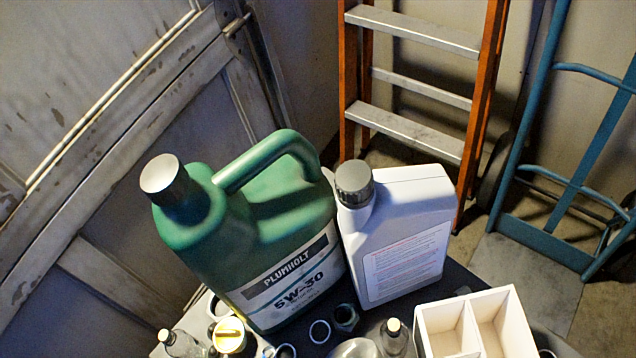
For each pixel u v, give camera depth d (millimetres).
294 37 1098
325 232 454
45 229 658
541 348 497
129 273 890
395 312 558
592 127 1026
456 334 519
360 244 400
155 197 329
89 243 760
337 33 1272
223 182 376
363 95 1277
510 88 1115
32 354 736
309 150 411
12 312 653
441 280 567
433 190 387
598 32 826
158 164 339
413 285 544
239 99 965
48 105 588
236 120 1004
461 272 567
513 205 1269
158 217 363
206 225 354
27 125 570
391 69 1363
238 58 901
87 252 760
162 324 1056
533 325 513
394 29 892
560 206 984
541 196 1265
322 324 569
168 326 1082
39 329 732
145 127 765
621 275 1093
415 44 1214
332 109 1449
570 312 1072
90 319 844
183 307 1126
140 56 700
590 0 783
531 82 1054
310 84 1263
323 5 1146
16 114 546
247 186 440
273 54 929
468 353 409
